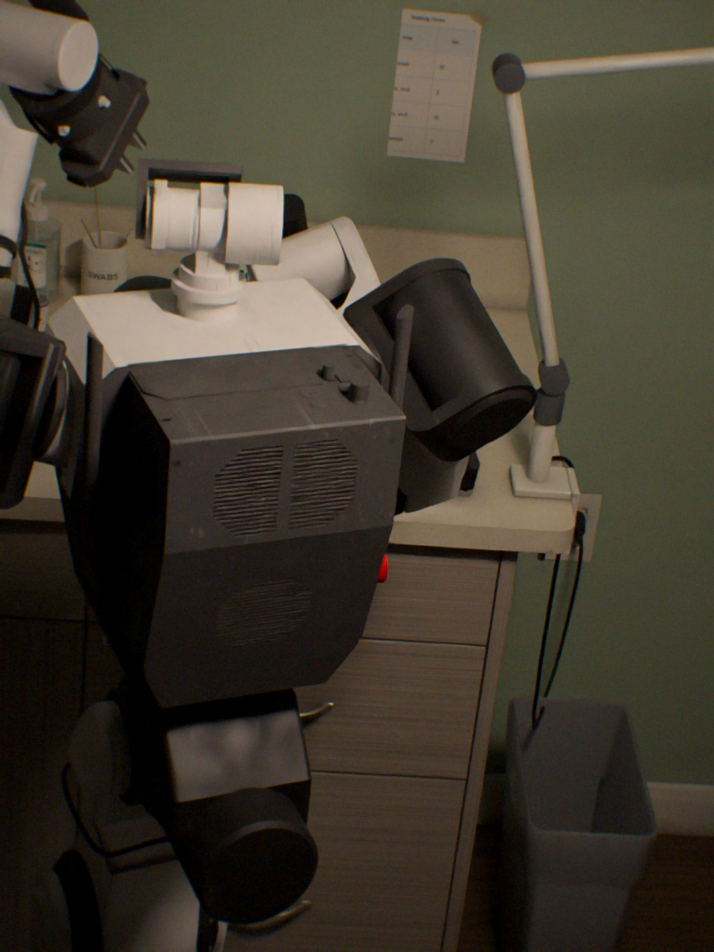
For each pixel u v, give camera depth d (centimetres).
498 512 250.5
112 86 211.3
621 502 316.9
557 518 250.7
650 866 339.4
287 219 228.3
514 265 294.8
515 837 304.0
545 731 315.2
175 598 173.2
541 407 249.9
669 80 284.9
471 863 335.6
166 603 173.3
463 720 264.0
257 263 180.0
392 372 180.2
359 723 263.6
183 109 284.1
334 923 279.3
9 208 202.3
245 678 183.9
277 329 182.1
